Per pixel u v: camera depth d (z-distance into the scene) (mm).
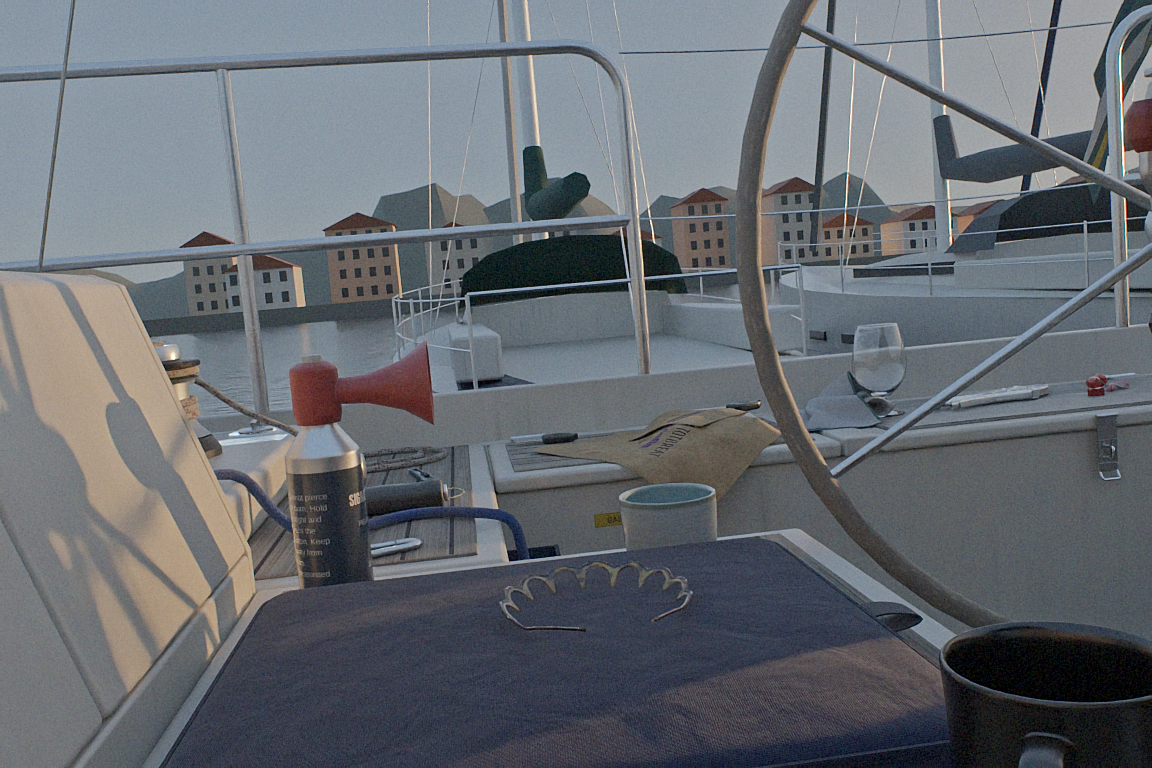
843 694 523
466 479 1472
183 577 793
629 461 1510
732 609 655
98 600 639
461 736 513
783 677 546
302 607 762
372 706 559
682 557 808
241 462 1346
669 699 529
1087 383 1800
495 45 1782
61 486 656
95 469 718
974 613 1142
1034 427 1570
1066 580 1612
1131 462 1607
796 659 570
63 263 1692
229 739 541
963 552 1588
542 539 1509
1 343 659
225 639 865
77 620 602
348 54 1741
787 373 1902
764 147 1071
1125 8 2514
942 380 1939
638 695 537
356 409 1817
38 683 533
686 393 1883
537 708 533
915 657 572
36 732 513
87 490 691
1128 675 405
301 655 655
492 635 649
